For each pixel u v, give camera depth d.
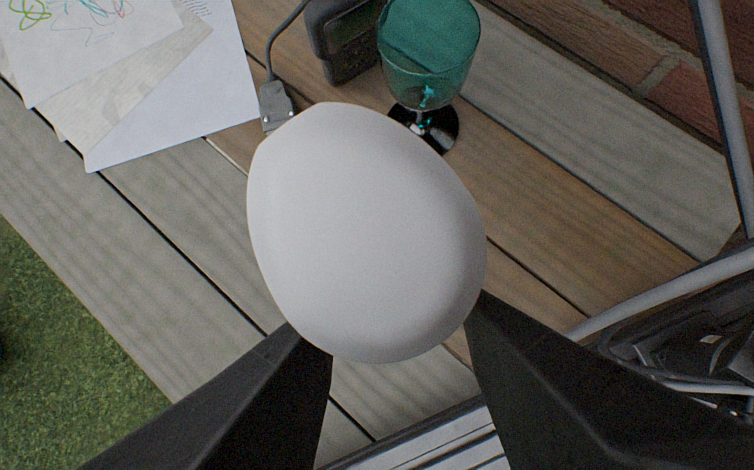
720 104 0.115
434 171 0.061
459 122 0.421
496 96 0.424
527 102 0.419
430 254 0.058
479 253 0.062
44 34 0.487
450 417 0.326
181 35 0.472
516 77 0.427
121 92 0.462
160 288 0.407
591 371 0.052
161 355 0.391
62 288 1.319
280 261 0.061
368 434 0.367
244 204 0.420
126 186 0.436
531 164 0.404
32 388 1.252
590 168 0.398
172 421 0.052
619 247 0.378
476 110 0.422
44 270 1.339
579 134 0.407
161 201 0.429
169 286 0.406
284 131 0.063
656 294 0.104
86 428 1.210
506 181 0.402
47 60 0.478
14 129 0.465
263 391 0.058
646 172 0.392
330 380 0.087
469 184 0.404
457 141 0.416
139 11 0.482
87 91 0.464
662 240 0.376
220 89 0.454
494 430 0.321
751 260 0.087
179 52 0.467
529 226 0.390
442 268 0.058
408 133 0.063
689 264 0.369
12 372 1.269
